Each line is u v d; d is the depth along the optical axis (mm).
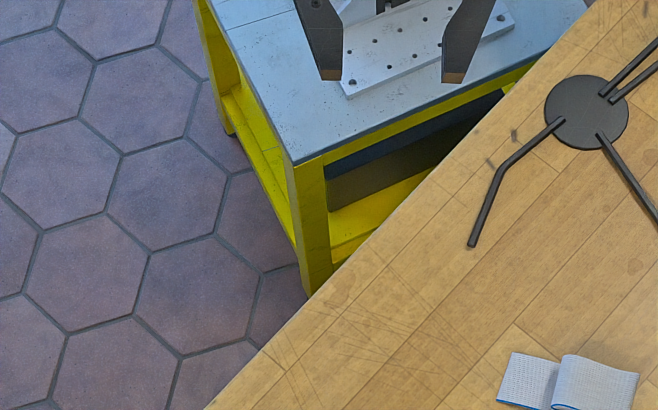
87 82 2045
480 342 876
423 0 1518
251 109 1849
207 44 1748
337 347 878
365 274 897
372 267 898
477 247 901
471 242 896
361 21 1510
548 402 856
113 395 1857
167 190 1972
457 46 584
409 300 889
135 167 1988
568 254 897
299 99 1487
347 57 1494
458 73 584
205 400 1850
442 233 906
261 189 1967
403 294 890
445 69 584
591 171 919
